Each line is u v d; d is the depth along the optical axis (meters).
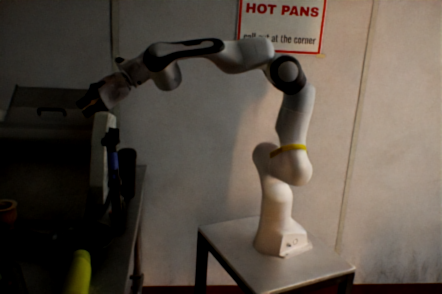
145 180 2.137
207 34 2.137
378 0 2.171
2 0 1.999
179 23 2.108
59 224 1.624
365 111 2.340
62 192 1.700
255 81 2.231
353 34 2.211
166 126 2.252
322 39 2.199
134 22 2.086
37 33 2.056
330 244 2.563
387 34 2.229
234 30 2.145
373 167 2.444
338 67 2.254
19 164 1.752
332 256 1.662
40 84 2.126
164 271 2.503
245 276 1.508
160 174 2.326
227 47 1.472
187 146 2.296
